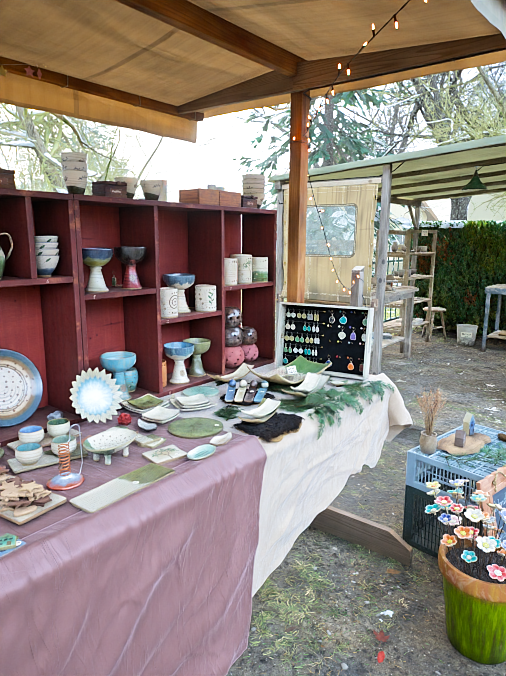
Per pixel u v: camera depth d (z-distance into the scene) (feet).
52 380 6.130
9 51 6.703
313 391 6.903
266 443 5.412
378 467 10.982
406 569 7.650
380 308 14.786
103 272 6.661
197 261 7.679
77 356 5.734
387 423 7.782
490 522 6.007
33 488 3.999
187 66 7.544
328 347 7.994
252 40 6.850
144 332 6.761
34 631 3.440
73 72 7.436
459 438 7.956
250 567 5.321
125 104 8.609
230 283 7.646
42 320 6.072
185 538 4.446
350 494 9.823
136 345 6.901
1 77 7.067
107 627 3.946
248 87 8.255
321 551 8.050
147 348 6.770
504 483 7.116
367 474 10.654
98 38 6.485
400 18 5.666
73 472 4.548
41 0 5.614
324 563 7.760
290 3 5.530
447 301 25.489
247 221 8.581
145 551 4.146
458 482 6.290
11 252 5.379
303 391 6.562
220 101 8.638
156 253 6.423
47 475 4.570
